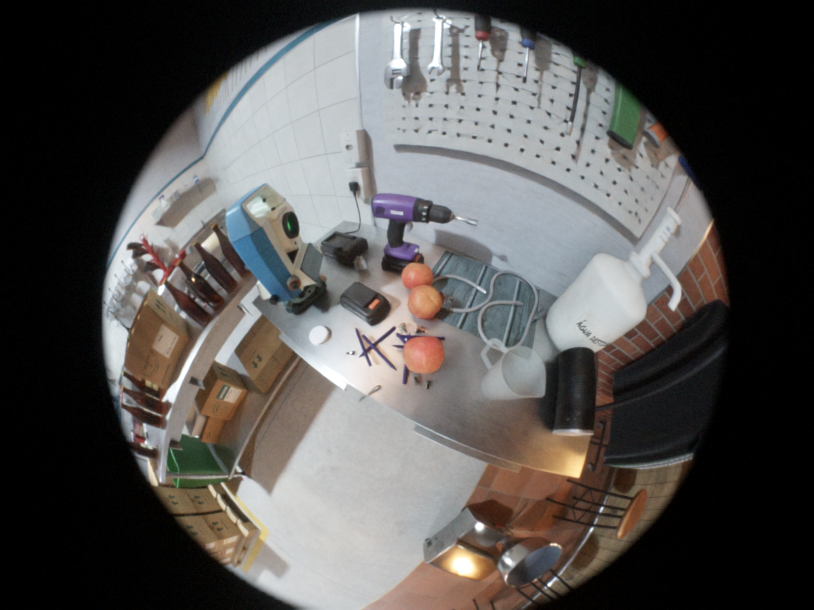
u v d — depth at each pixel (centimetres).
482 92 16.5
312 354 40.4
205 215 108.6
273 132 38.6
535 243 44.2
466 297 50.0
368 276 53.7
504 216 43.3
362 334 43.6
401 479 87.5
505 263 55.6
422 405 35.4
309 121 34.3
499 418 33.5
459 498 79.6
